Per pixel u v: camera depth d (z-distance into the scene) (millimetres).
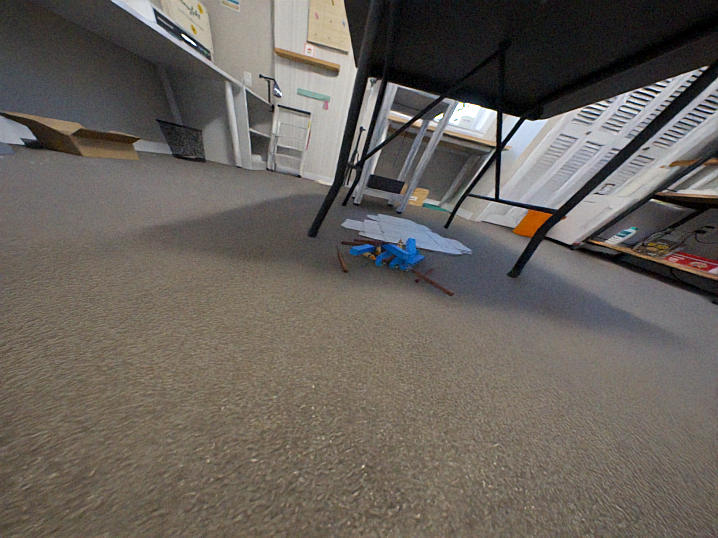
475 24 428
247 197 790
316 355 209
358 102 352
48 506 99
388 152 2058
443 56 553
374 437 154
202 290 261
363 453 144
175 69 1326
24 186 439
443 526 121
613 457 178
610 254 1520
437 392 200
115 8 744
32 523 94
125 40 1029
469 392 207
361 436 153
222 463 125
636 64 413
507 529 125
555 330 358
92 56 1047
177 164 1176
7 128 598
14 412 126
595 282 729
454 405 191
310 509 116
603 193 1411
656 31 357
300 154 2061
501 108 530
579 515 138
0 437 116
